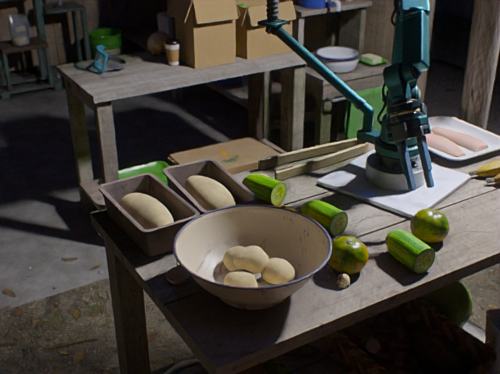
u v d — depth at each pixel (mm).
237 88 4212
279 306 1249
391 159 1626
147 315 2585
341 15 3628
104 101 2672
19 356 2382
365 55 3459
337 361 1879
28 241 3061
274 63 3026
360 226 1504
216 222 1362
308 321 1209
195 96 4772
